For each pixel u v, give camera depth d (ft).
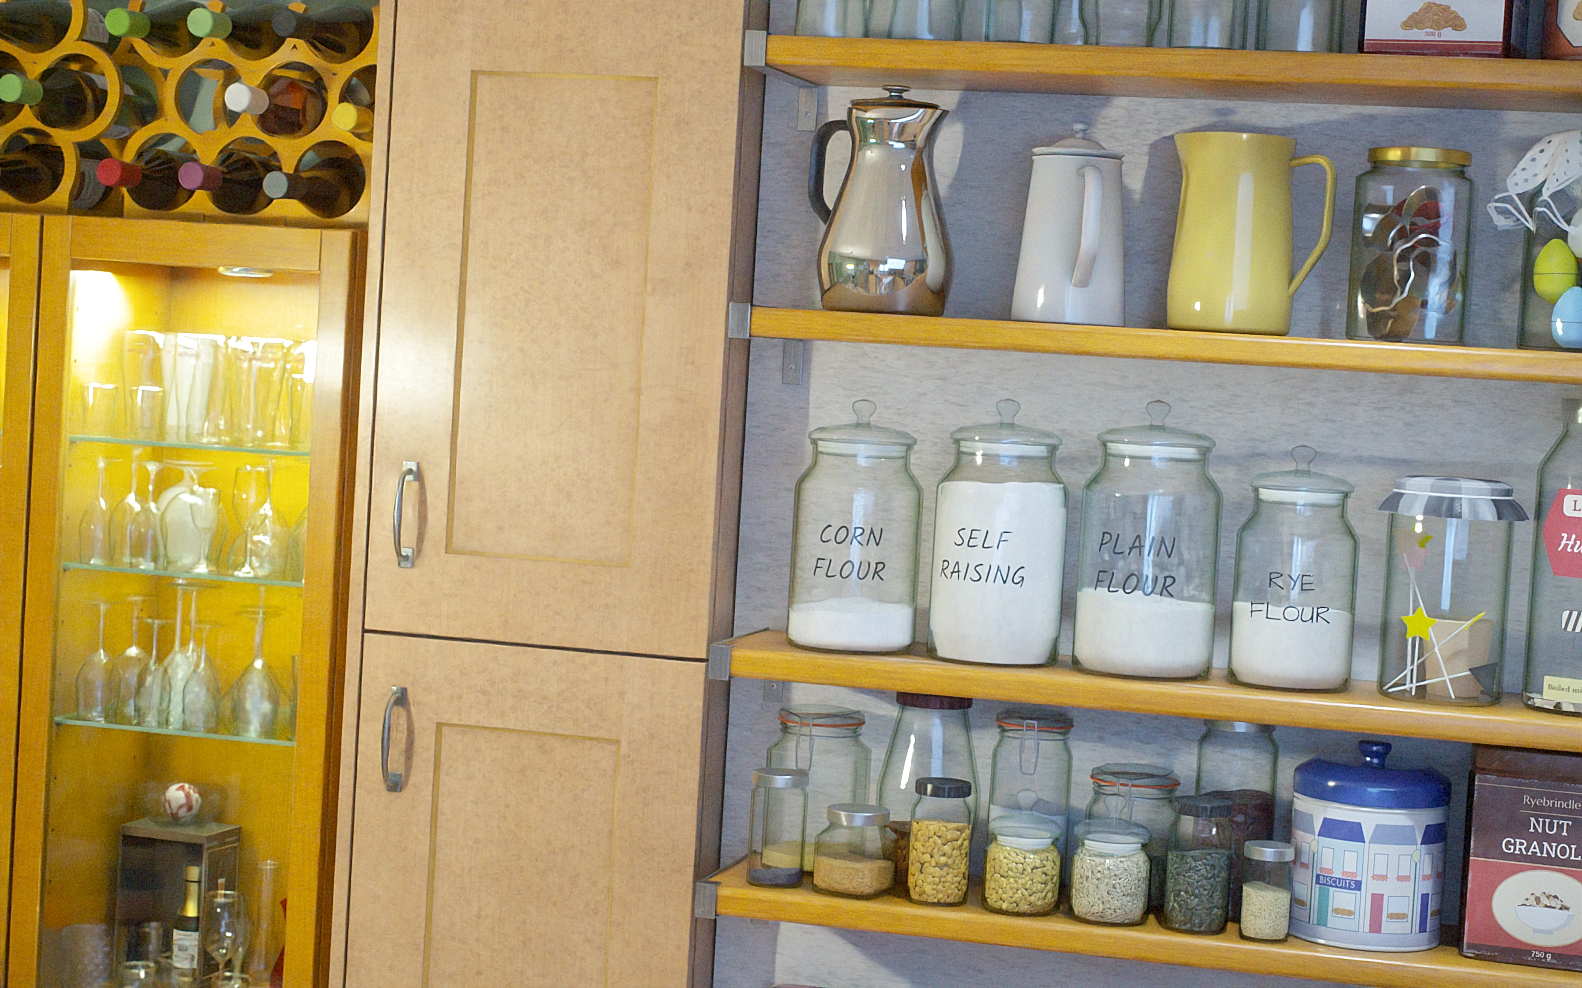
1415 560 9.263
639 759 10.085
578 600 10.125
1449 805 9.315
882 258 9.495
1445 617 9.398
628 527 10.096
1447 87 8.940
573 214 10.115
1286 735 9.817
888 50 9.355
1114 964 9.986
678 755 10.049
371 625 10.321
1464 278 9.628
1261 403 9.807
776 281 10.218
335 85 11.194
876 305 9.528
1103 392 9.940
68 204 11.496
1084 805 9.996
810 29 10.162
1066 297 9.411
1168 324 9.448
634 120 10.050
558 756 10.184
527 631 10.175
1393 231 9.230
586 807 10.164
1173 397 9.880
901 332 9.370
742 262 10.099
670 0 9.980
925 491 10.105
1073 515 9.978
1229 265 9.262
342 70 11.185
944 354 10.075
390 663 10.307
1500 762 9.073
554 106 10.121
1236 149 9.265
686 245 9.991
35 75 11.512
